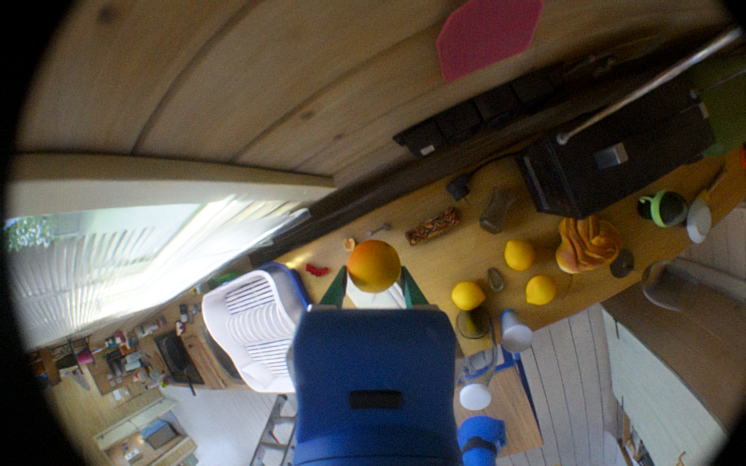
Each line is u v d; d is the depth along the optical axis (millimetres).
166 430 3122
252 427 2210
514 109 365
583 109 877
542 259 499
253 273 567
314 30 137
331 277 631
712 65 198
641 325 837
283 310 543
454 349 89
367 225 593
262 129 222
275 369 726
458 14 155
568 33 242
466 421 728
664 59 431
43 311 113
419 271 571
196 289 726
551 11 185
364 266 263
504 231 516
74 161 83
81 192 96
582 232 434
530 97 345
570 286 486
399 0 137
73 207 97
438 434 89
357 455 73
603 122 261
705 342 463
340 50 168
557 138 279
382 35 169
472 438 638
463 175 492
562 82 329
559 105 647
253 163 277
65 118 59
